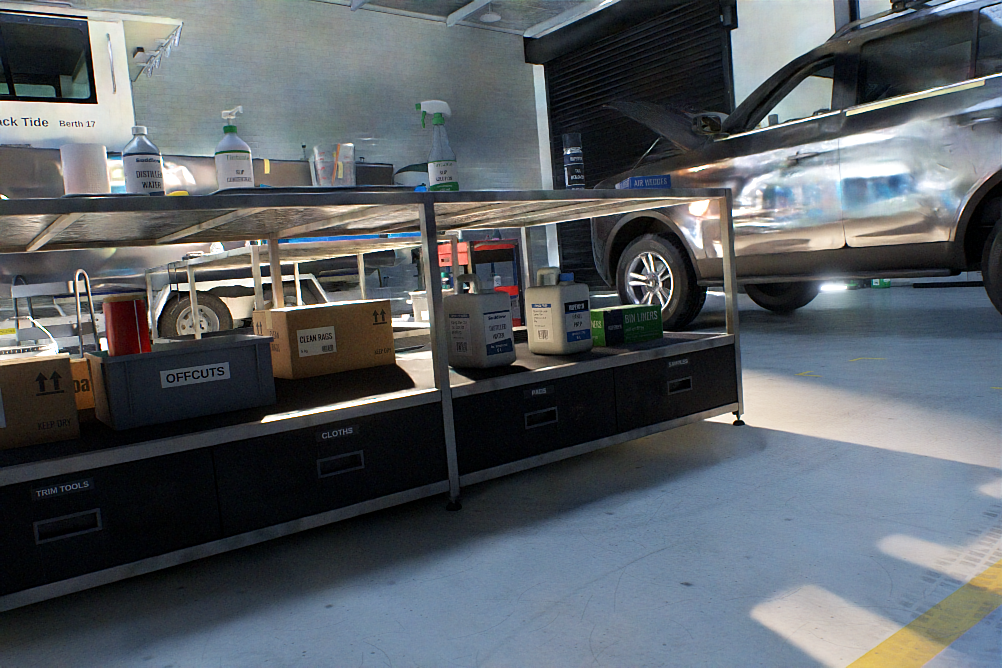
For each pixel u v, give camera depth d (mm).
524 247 3566
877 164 4569
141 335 1819
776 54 10220
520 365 2331
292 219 2324
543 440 2197
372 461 1885
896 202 4507
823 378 3493
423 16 12821
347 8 12060
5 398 1638
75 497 1507
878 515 1714
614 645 1241
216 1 10890
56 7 6442
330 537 1888
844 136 4714
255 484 1717
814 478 2027
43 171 6236
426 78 12914
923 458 2117
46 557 1479
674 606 1361
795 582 1413
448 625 1362
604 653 1218
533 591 1476
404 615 1417
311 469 1794
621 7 11681
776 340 5030
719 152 5511
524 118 14126
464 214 2530
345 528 1947
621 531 1761
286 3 11486
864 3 9191
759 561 1523
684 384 2574
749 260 5415
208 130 10867
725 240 2664
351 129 12143
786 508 1816
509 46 13900
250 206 1696
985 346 4013
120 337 1795
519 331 3116
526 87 14141
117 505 1552
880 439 2357
